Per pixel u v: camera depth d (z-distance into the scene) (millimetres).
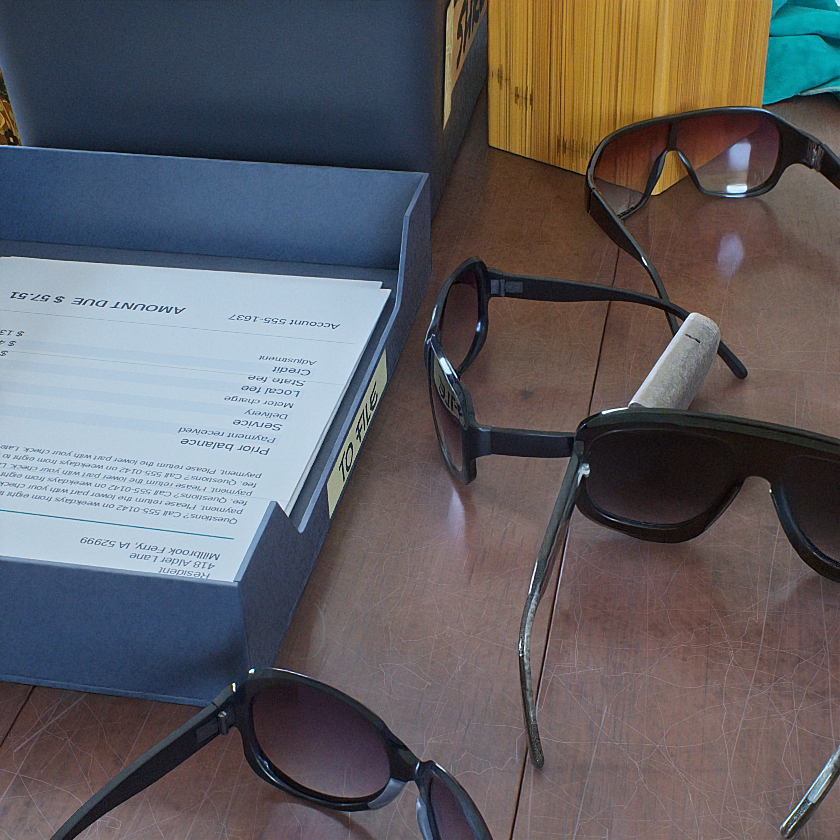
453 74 908
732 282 844
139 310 821
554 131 953
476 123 1023
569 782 558
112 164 858
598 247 880
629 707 587
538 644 616
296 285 838
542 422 741
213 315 815
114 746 579
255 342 792
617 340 799
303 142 867
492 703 591
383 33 820
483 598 640
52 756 576
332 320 807
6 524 675
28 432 732
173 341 795
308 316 811
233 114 865
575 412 747
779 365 775
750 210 911
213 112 866
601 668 604
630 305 827
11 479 702
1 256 884
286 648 619
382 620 631
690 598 636
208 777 565
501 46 950
